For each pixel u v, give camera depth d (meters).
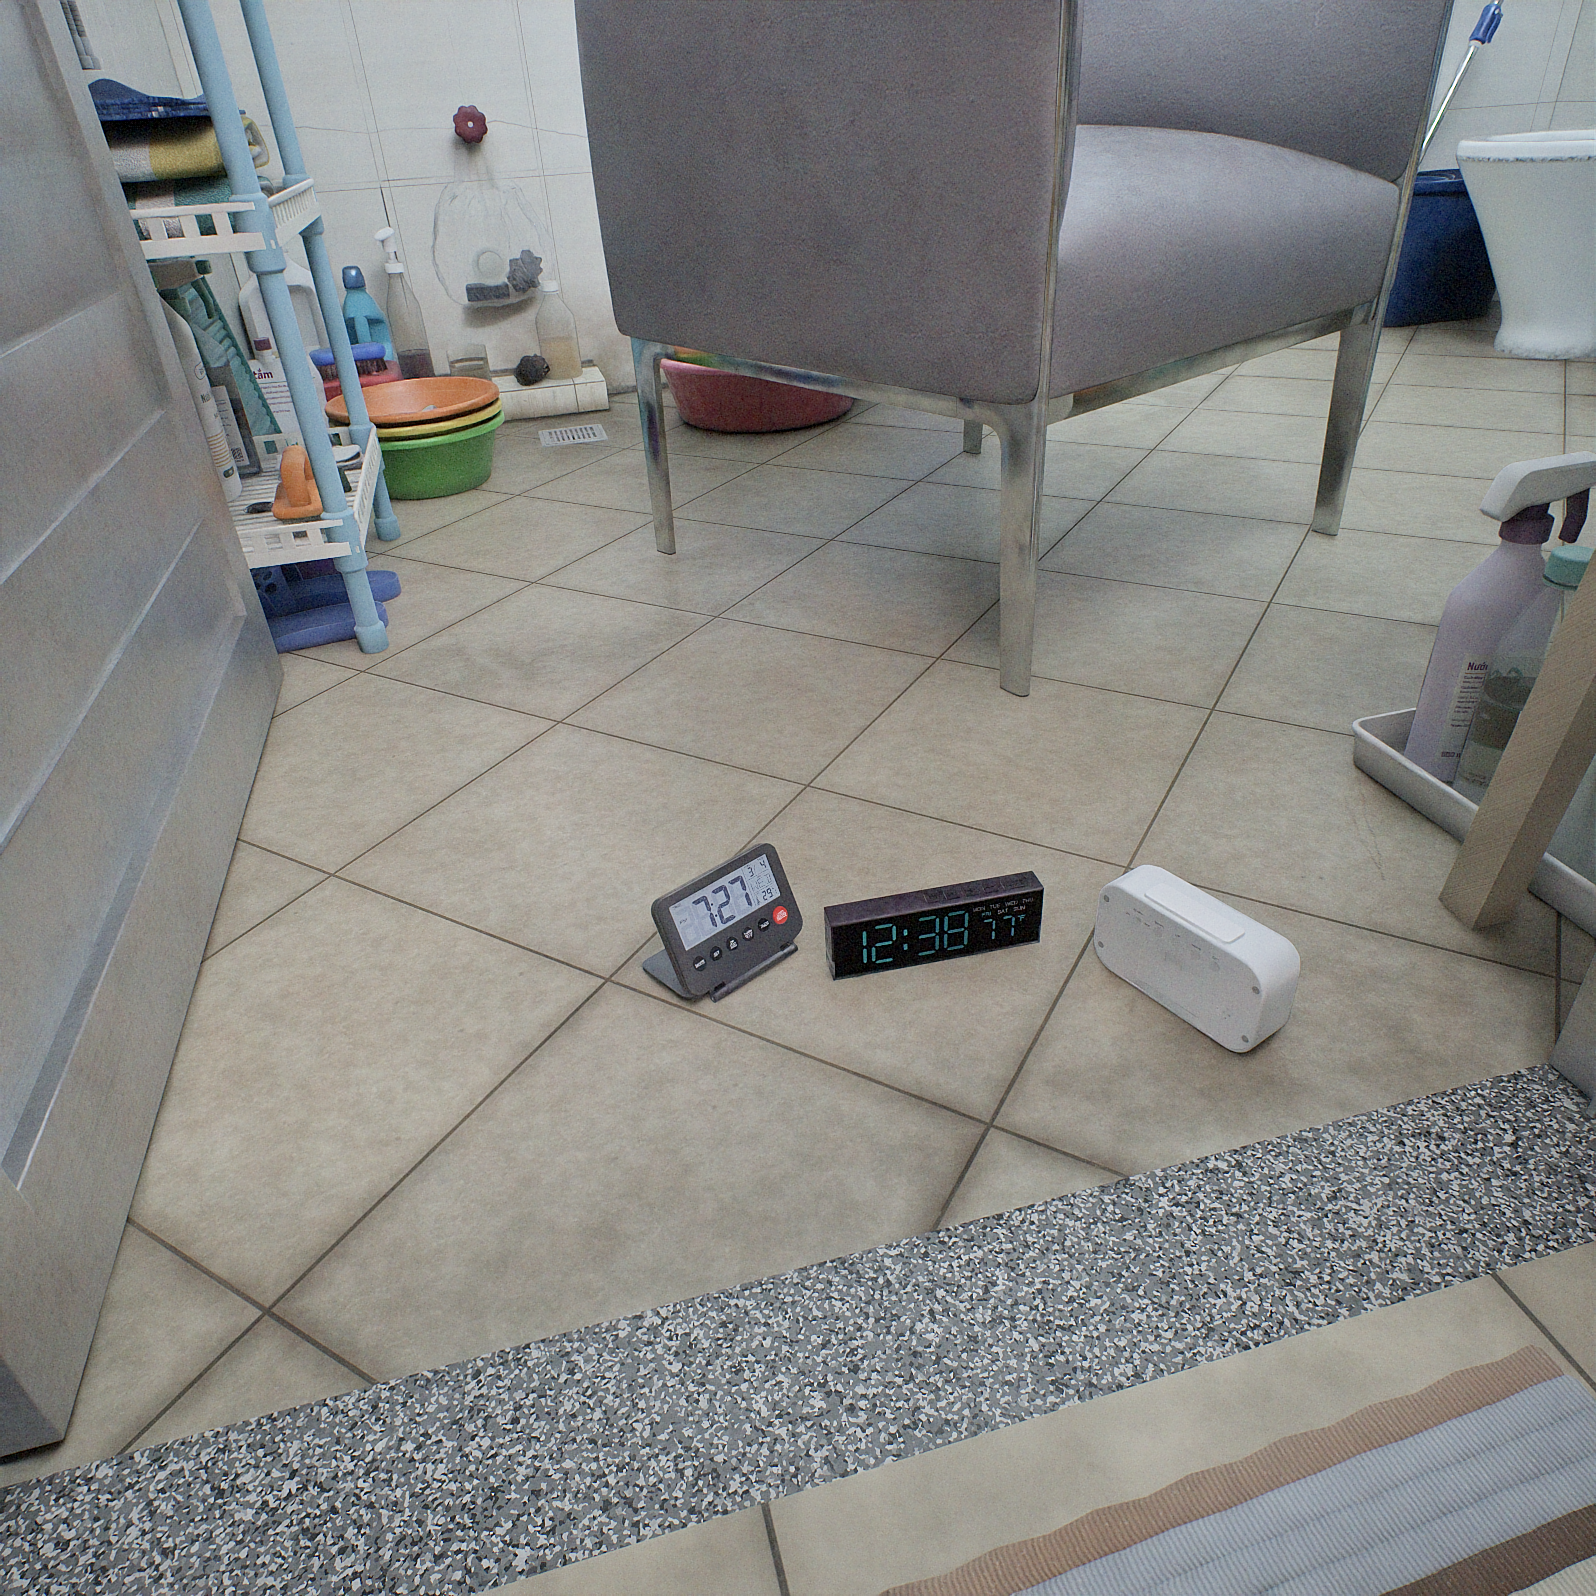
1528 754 0.747
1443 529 1.520
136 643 0.869
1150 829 0.955
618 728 1.159
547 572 1.559
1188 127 1.335
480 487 1.929
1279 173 1.173
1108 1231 0.626
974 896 0.803
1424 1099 0.693
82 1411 0.568
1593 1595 0.462
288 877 0.961
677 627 1.373
